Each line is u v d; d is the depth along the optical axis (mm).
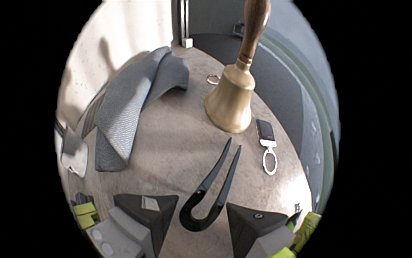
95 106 140
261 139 112
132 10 83
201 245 59
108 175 81
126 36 140
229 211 63
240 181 92
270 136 113
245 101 96
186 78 134
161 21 176
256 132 121
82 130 103
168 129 118
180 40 249
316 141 965
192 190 88
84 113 132
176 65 131
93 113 128
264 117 135
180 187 89
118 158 92
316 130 1184
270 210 71
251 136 118
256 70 1794
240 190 88
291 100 1499
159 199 54
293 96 1647
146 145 107
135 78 138
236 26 3535
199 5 2014
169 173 94
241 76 82
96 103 145
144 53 224
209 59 212
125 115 84
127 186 81
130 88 134
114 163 88
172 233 65
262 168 98
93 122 116
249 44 57
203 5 2057
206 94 148
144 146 106
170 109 132
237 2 2053
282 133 123
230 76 86
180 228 69
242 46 65
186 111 131
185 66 138
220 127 118
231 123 113
